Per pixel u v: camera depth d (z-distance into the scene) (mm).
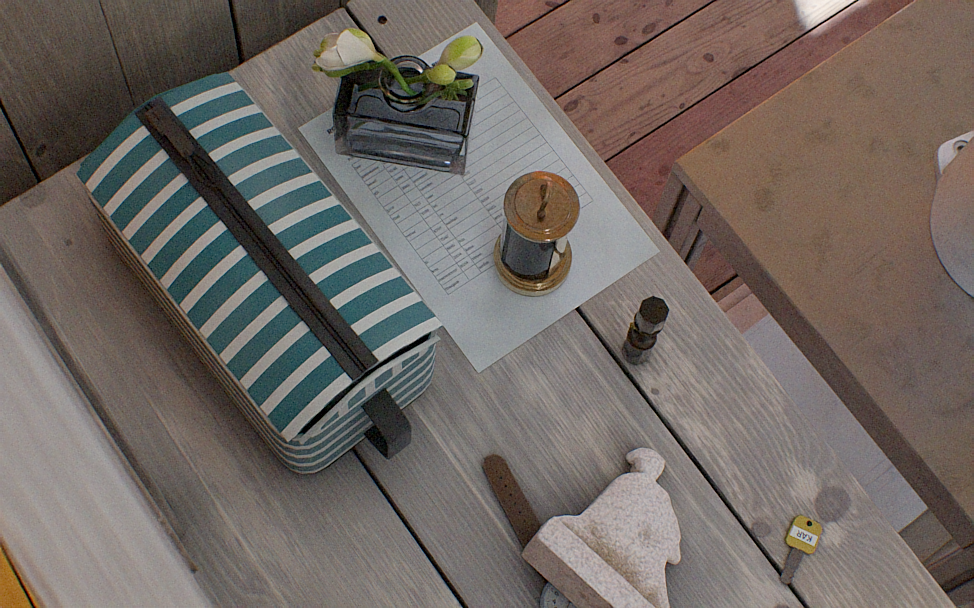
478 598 1038
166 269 988
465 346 1102
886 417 1172
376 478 1067
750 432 1092
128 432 1065
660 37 2197
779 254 1215
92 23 1085
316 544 1045
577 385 1097
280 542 1043
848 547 1065
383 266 998
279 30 1263
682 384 1102
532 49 2177
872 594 1054
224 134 1010
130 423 1067
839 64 1282
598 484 1072
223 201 984
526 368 1100
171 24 1152
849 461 1724
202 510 1048
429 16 1199
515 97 1177
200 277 978
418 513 1057
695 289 1129
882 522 1074
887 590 1056
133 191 999
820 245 1220
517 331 1108
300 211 998
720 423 1093
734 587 1051
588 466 1076
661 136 2139
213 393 1079
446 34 1194
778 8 2228
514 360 1101
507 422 1084
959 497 1151
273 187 999
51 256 1109
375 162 1150
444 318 1109
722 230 1235
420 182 1146
